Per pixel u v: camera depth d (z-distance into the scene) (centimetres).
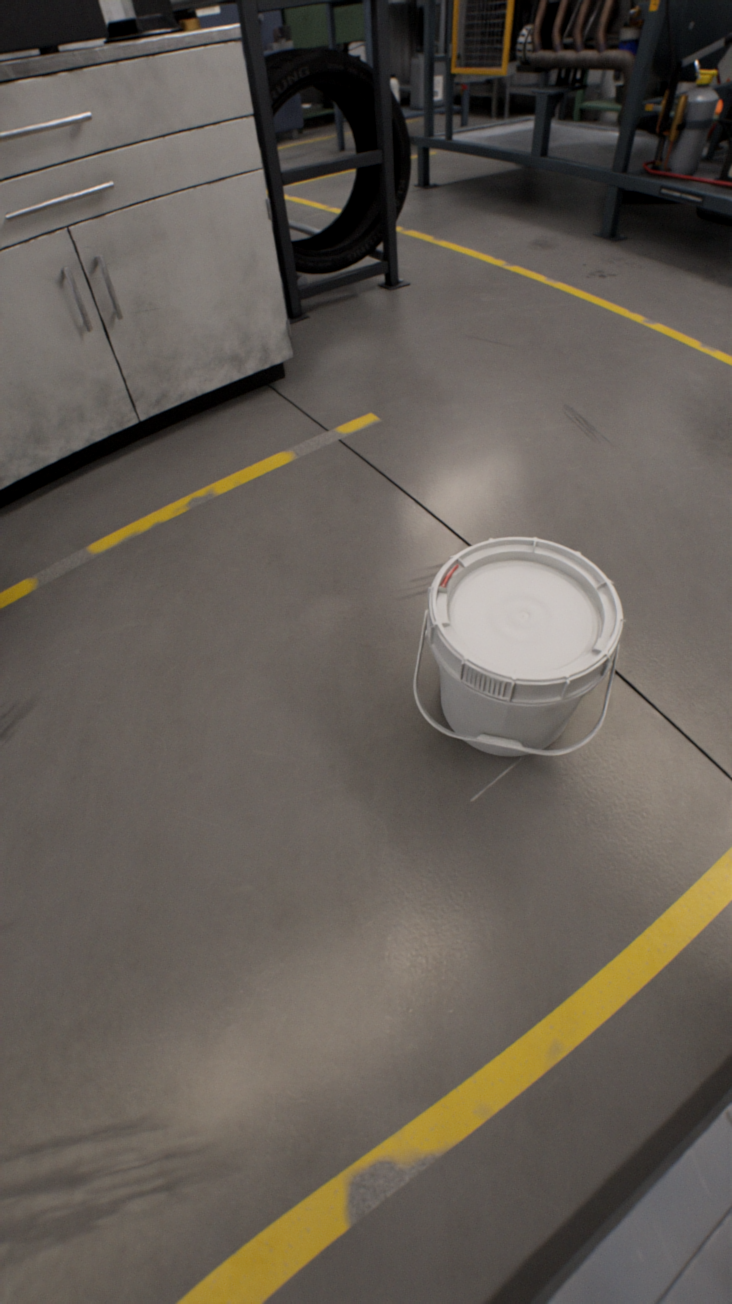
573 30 203.2
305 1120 63.6
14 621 117.3
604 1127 60.4
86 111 92.4
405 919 77.7
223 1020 71.3
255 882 82.3
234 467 140.9
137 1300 54.4
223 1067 67.8
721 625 101.7
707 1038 64.6
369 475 134.3
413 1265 54.5
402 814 86.8
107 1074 67.6
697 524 117.4
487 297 191.4
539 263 210.3
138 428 150.7
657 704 93.5
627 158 200.6
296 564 119.1
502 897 78.2
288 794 90.1
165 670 106.2
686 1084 61.9
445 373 160.0
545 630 77.4
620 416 142.3
